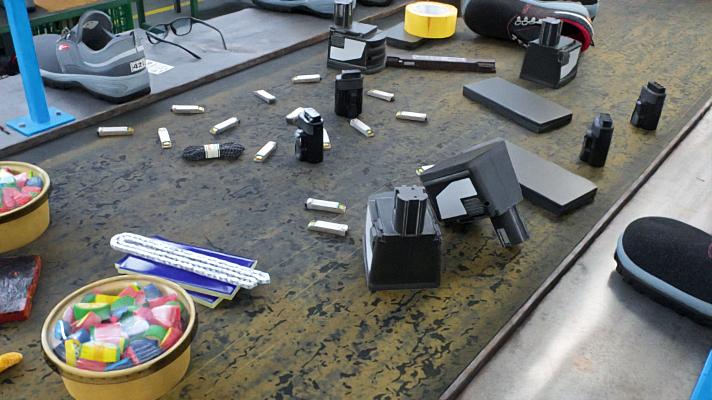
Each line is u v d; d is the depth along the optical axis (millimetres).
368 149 1168
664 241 843
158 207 991
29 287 811
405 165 1126
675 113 1348
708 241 834
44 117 1191
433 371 742
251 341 769
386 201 872
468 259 915
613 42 1698
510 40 1663
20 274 829
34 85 1155
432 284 857
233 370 731
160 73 1412
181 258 857
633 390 730
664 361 769
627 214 1027
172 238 928
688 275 816
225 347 759
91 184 1036
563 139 1231
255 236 940
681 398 724
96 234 929
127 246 876
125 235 893
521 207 1031
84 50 1255
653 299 853
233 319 798
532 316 824
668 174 1137
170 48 1537
